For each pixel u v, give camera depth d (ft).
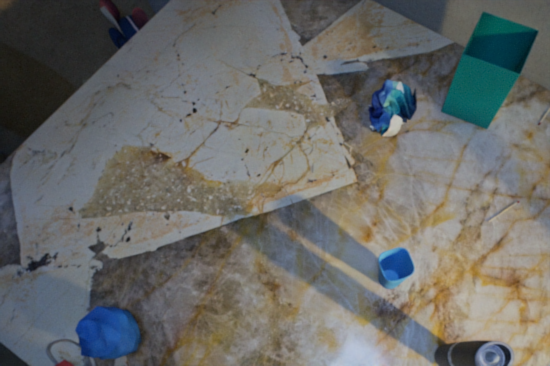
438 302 1.878
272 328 1.850
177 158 2.106
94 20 4.034
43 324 1.865
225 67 2.268
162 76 2.254
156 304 1.887
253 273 1.925
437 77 2.236
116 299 1.895
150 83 2.241
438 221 1.993
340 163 2.089
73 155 2.116
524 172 2.065
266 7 2.389
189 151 2.117
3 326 1.864
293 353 1.818
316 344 1.828
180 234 1.985
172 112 2.186
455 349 1.445
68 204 2.036
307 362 1.806
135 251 1.962
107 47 4.313
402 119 2.115
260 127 2.155
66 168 2.095
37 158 2.113
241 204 2.028
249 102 2.200
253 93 2.217
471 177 2.060
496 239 1.964
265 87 2.227
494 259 1.935
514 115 2.162
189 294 1.899
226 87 2.229
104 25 4.149
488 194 2.032
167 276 1.925
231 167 2.088
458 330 1.841
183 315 1.871
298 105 2.192
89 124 2.169
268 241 1.971
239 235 1.981
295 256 1.948
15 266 1.946
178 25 2.356
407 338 1.832
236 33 2.335
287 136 2.138
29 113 4.011
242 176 2.073
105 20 4.128
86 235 1.988
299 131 2.146
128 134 2.149
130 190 2.056
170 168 2.089
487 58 2.041
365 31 2.332
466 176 2.062
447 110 2.135
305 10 2.380
